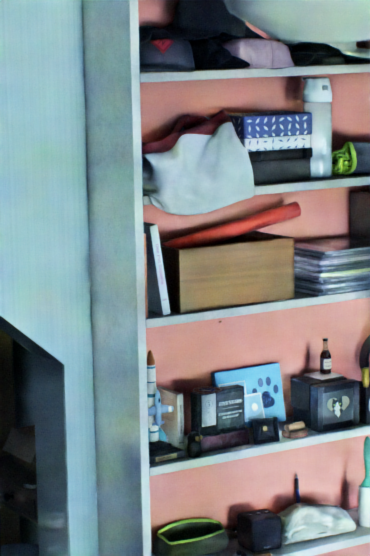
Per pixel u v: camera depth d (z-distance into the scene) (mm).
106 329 3850
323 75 4176
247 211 4103
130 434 3803
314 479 4326
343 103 4222
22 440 5875
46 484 4036
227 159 3776
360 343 4352
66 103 3802
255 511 4114
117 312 3796
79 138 3832
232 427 3969
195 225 4026
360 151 4042
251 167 3835
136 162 3667
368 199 4196
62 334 3873
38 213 3799
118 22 3657
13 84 3724
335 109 4210
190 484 4115
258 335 4170
